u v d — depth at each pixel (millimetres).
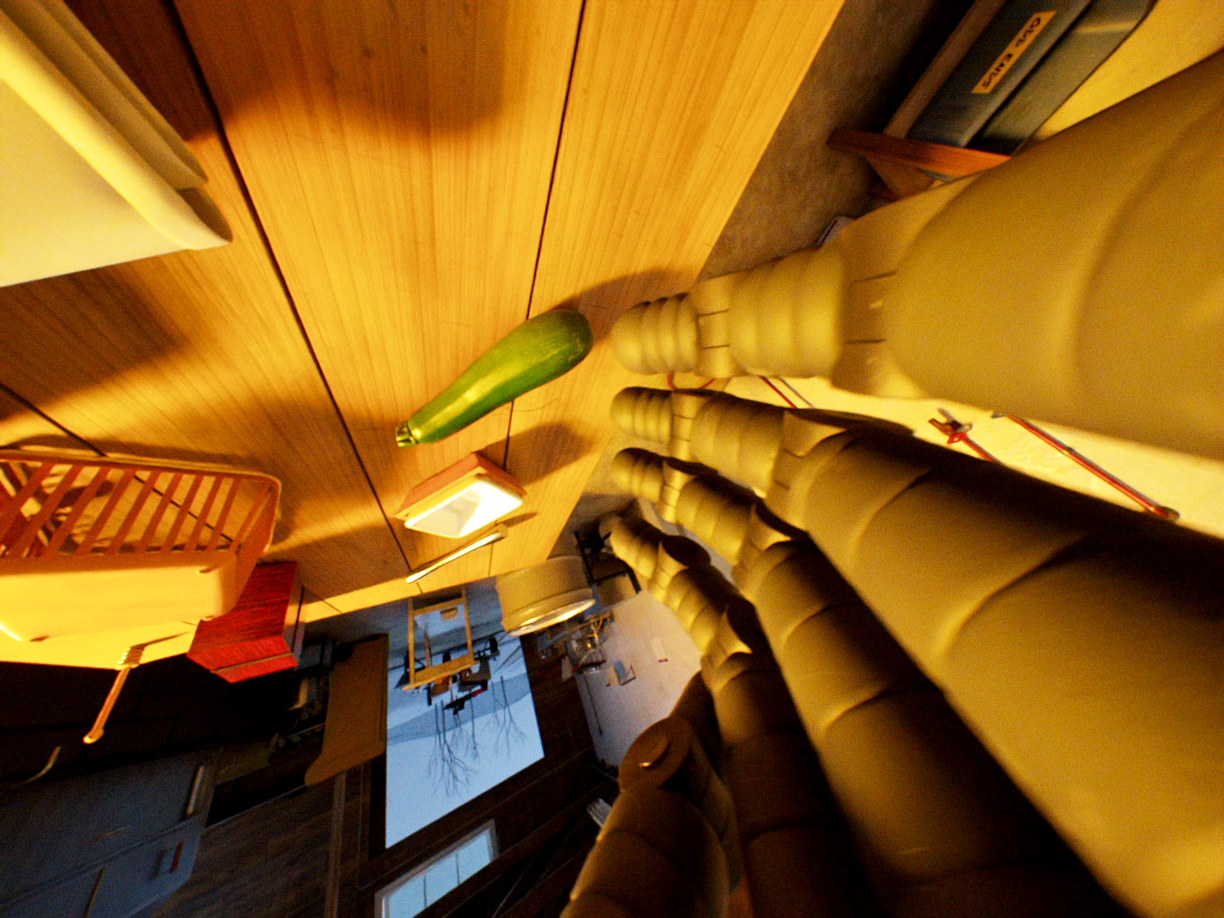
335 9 98
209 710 1919
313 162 125
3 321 122
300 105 112
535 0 113
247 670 360
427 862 3354
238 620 298
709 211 211
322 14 98
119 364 151
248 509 267
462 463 319
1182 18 627
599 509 2919
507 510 368
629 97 147
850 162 1038
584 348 211
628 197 186
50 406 152
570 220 185
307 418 221
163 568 182
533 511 504
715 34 138
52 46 66
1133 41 682
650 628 2992
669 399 62
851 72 813
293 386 198
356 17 101
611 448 2075
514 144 146
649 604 2981
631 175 176
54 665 1182
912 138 822
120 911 1287
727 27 138
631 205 190
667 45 136
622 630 3526
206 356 164
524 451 363
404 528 397
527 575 1732
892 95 901
